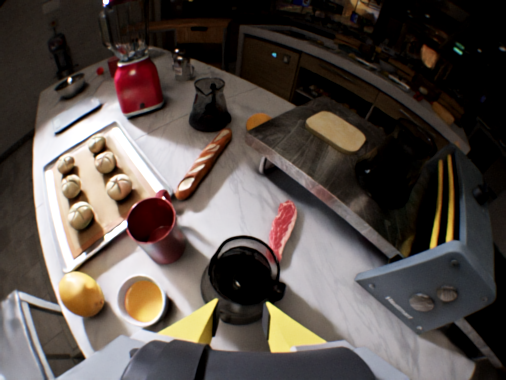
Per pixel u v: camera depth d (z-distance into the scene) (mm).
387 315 310
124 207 378
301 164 345
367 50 1529
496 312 184
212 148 479
